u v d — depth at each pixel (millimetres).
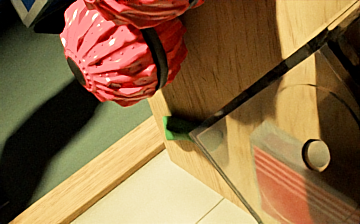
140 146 488
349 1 138
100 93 223
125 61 201
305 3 156
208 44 232
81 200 441
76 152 532
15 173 531
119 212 428
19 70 805
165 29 211
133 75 209
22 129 616
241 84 229
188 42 248
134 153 481
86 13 206
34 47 883
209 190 420
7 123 645
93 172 473
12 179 522
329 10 148
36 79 745
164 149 490
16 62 845
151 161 479
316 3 151
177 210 410
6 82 777
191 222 393
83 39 205
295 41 174
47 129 596
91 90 227
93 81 216
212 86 257
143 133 506
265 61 200
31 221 433
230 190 333
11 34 1015
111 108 593
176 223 397
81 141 548
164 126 326
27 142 583
